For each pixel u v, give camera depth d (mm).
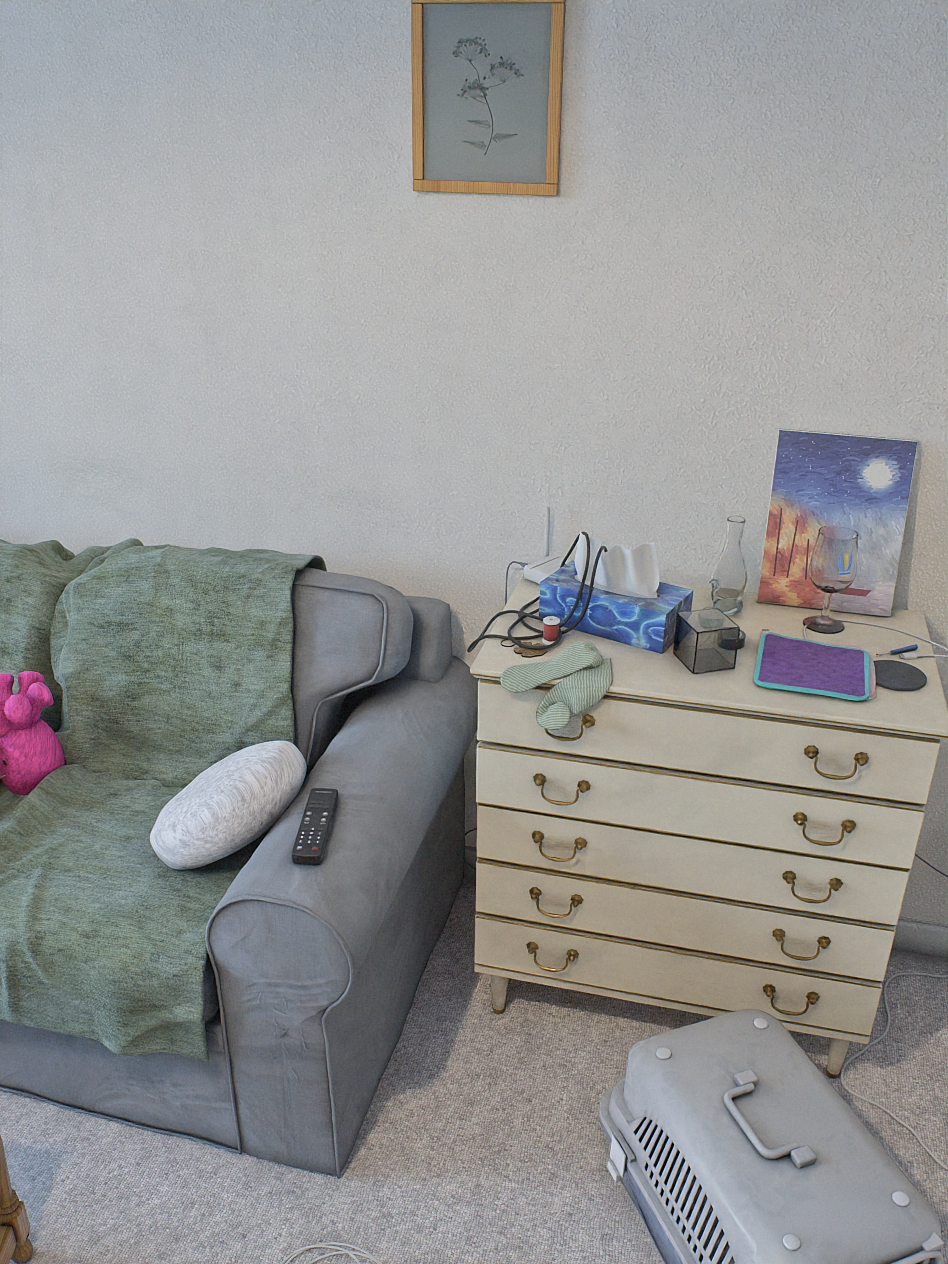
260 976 1688
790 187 1825
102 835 1963
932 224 1795
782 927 1902
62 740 2121
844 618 2014
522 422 2114
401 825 1869
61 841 1930
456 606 2319
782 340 1932
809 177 1812
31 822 1957
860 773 1735
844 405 1952
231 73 1972
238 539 2383
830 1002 1941
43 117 2092
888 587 2003
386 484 2241
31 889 1811
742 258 1892
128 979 1717
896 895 1819
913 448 1932
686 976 1996
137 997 1728
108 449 2369
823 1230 1466
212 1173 1872
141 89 2024
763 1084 1690
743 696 1751
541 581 1960
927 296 1843
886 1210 1493
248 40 1940
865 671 1799
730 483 2063
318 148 1991
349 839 1757
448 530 2249
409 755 1997
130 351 2257
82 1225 1777
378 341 2117
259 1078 1794
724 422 2018
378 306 2088
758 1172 1548
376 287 2074
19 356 2327
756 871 1867
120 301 2216
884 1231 1466
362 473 2244
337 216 2035
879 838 1772
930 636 2090
